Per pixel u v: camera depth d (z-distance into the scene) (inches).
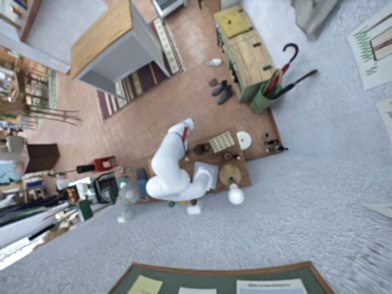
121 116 81.82
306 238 9.86
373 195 10.21
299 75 28.32
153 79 72.05
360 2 12.24
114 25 36.41
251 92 47.77
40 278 12.36
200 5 57.49
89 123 94.00
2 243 50.58
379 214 8.30
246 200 21.89
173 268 11.05
